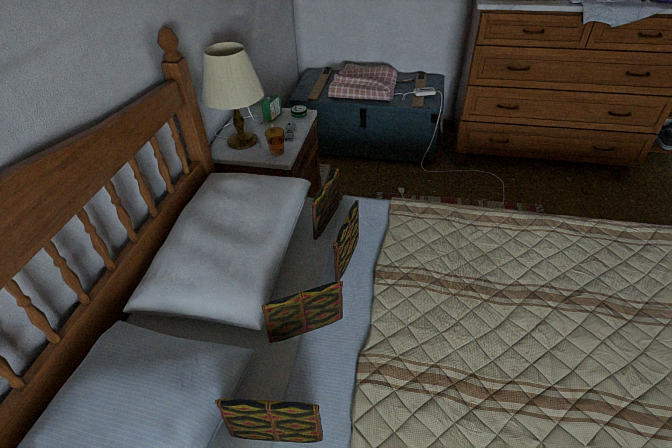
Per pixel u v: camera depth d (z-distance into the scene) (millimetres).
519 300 1182
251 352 1010
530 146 2380
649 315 1133
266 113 1820
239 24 1902
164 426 817
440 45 2589
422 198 2365
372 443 913
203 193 1367
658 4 1864
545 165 2576
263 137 1754
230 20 1812
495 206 2295
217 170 1701
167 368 910
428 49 2619
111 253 1240
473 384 1006
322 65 2822
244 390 1020
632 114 2154
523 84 2161
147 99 1222
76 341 1054
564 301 1175
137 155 1306
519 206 2289
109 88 1157
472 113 2326
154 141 1285
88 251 1149
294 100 2467
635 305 1158
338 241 1166
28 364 1000
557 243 1340
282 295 1230
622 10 1852
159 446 795
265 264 1156
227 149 1694
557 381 1005
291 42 2659
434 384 1009
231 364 960
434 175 2536
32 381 938
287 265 1316
